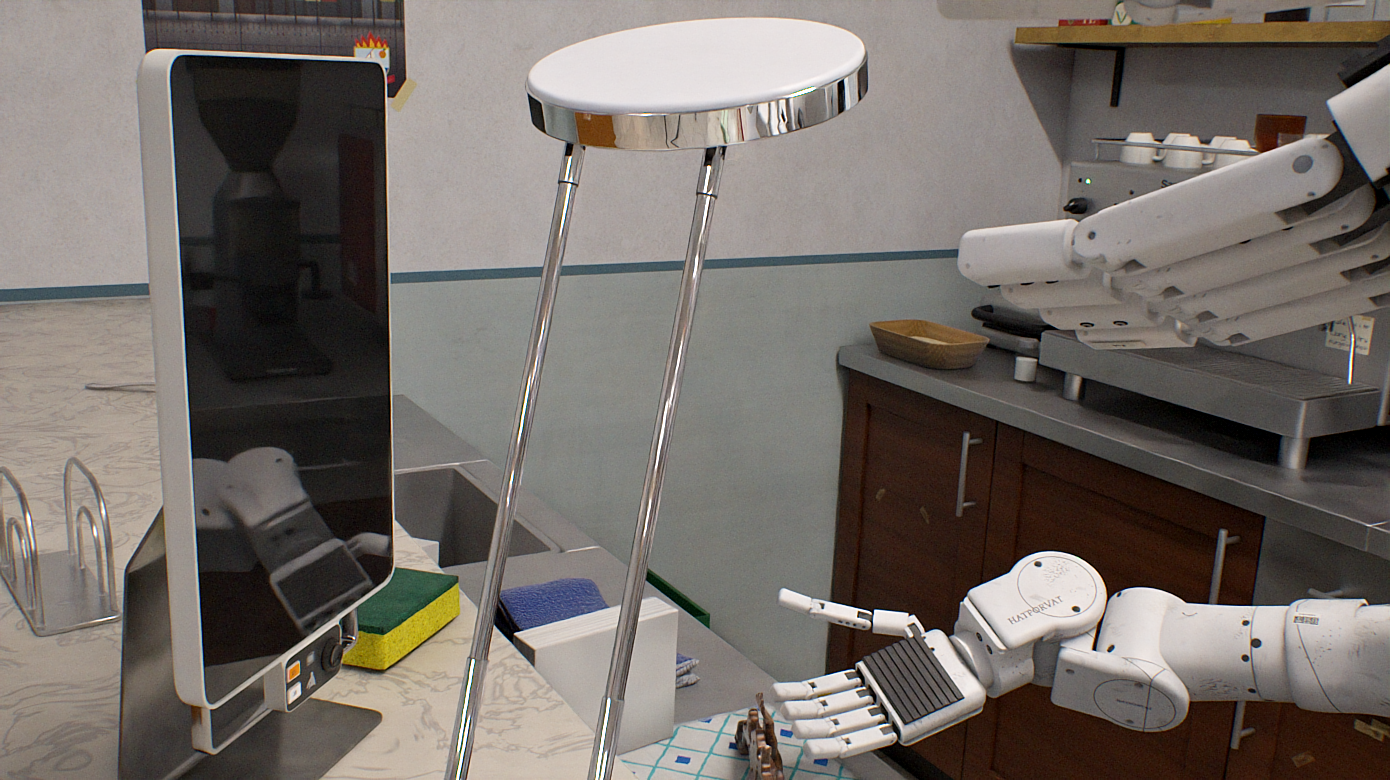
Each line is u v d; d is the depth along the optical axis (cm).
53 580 94.1
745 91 37.6
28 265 199.4
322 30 212.6
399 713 77.5
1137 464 208.7
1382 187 26.3
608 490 260.3
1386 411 201.7
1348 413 197.4
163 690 67.7
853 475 282.8
